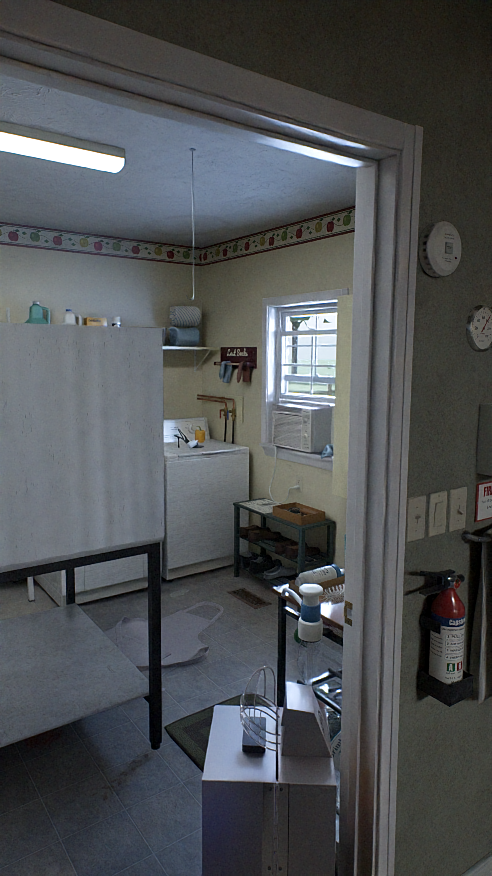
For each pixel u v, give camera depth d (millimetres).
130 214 3816
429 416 1504
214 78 1047
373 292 1416
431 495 1534
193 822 2091
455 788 1744
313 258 3851
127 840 2016
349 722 1590
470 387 1588
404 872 1641
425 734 1634
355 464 1506
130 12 965
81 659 2717
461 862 1800
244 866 1348
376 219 1397
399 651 1507
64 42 900
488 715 1807
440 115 1406
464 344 1553
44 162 2799
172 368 4925
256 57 1106
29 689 2480
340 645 1807
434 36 1365
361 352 1448
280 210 3674
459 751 1737
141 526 2294
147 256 4694
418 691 1597
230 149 2589
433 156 1408
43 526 2082
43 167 2874
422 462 1507
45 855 1960
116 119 2274
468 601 1687
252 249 4382
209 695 2847
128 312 4654
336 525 3842
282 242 4095
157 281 4766
